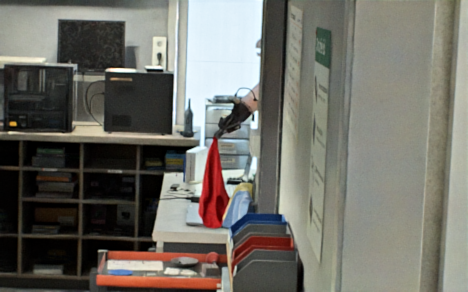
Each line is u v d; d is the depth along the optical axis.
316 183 2.424
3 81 7.858
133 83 7.556
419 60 1.923
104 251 4.979
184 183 6.243
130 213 7.990
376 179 1.948
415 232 1.961
